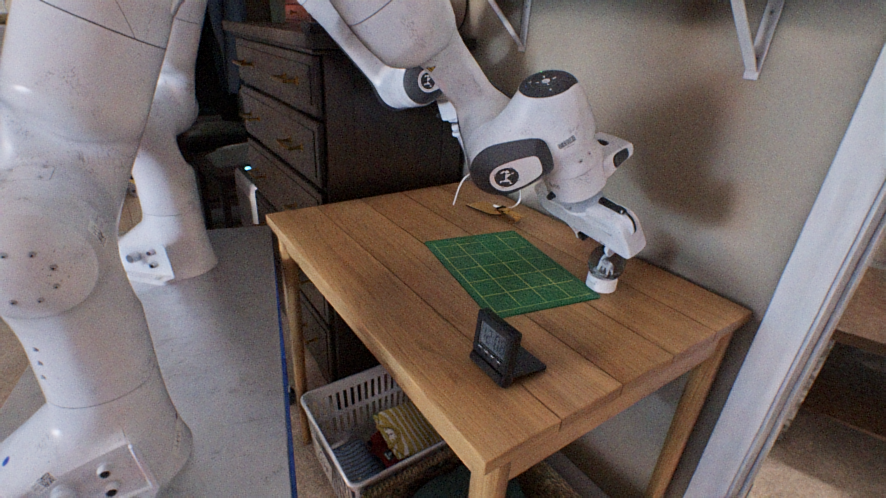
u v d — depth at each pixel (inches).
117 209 19.29
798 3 27.04
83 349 18.46
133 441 20.88
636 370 25.93
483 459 20.20
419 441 51.60
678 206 35.51
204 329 33.84
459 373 24.99
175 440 23.44
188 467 23.72
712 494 37.92
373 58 40.40
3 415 26.05
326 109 44.33
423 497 40.79
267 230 49.42
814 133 27.71
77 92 15.16
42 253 14.26
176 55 33.03
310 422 50.65
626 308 31.61
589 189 26.10
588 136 24.06
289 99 49.92
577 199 26.56
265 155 62.66
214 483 23.00
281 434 25.85
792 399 33.67
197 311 35.78
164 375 29.47
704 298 33.32
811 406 56.84
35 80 14.75
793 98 28.19
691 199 34.58
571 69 40.81
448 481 43.01
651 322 30.26
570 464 51.69
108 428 20.46
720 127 31.89
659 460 38.86
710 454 37.03
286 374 54.78
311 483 51.37
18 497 19.35
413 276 34.04
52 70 14.72
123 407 20.56
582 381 24.91
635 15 35.10
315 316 59.39
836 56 26.16
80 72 14.98
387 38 19.40
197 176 99.48
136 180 36.62
